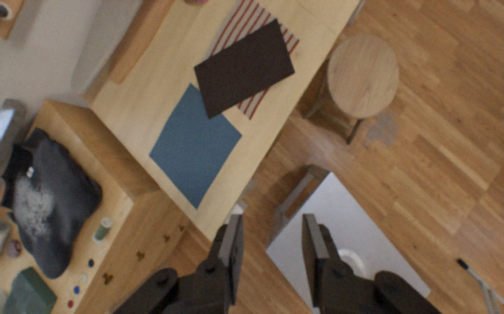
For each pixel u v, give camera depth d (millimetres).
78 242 593
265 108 591
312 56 572
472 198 1143
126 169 654
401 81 1210
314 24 572
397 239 1204
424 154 1186
